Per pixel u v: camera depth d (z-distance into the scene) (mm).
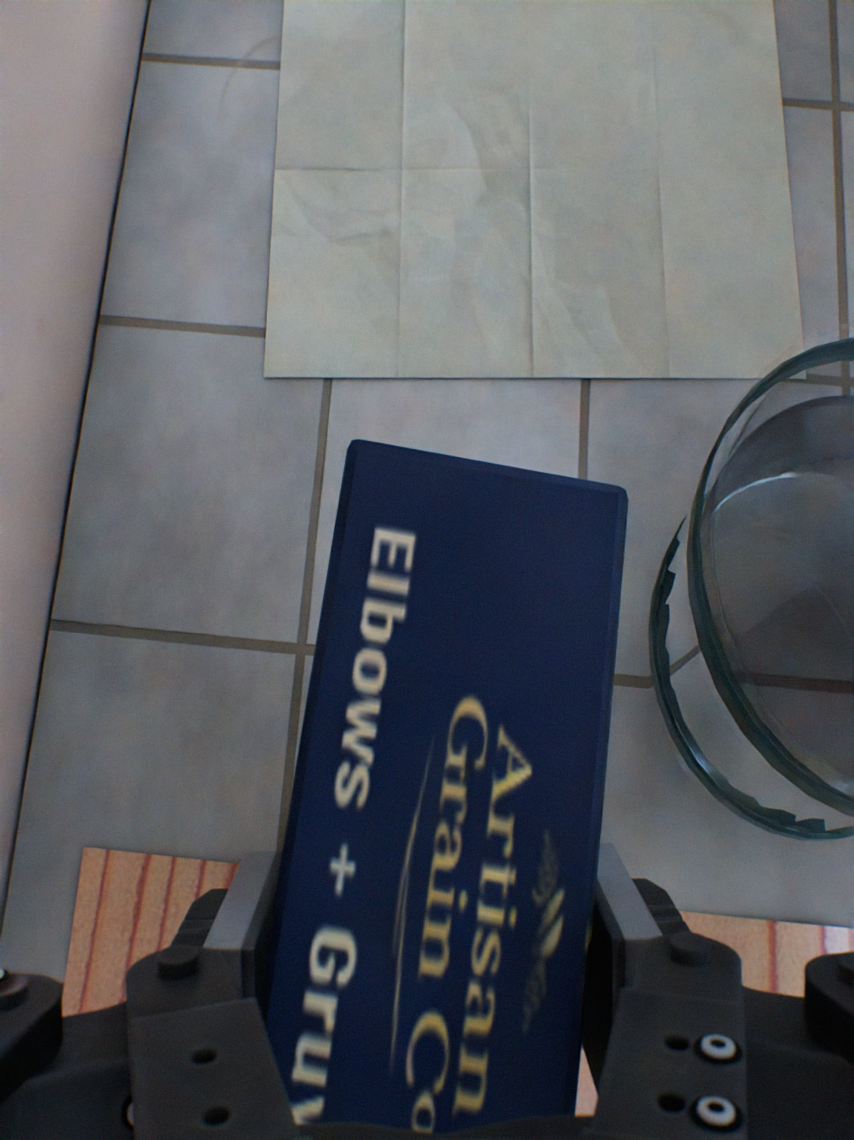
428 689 143
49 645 364
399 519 149
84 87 372
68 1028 117
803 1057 110
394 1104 130
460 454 377
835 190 400
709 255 394
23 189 329
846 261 393
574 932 136
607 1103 82
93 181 385
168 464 379
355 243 398
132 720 356
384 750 141
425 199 402
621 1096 83
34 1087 107
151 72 421
